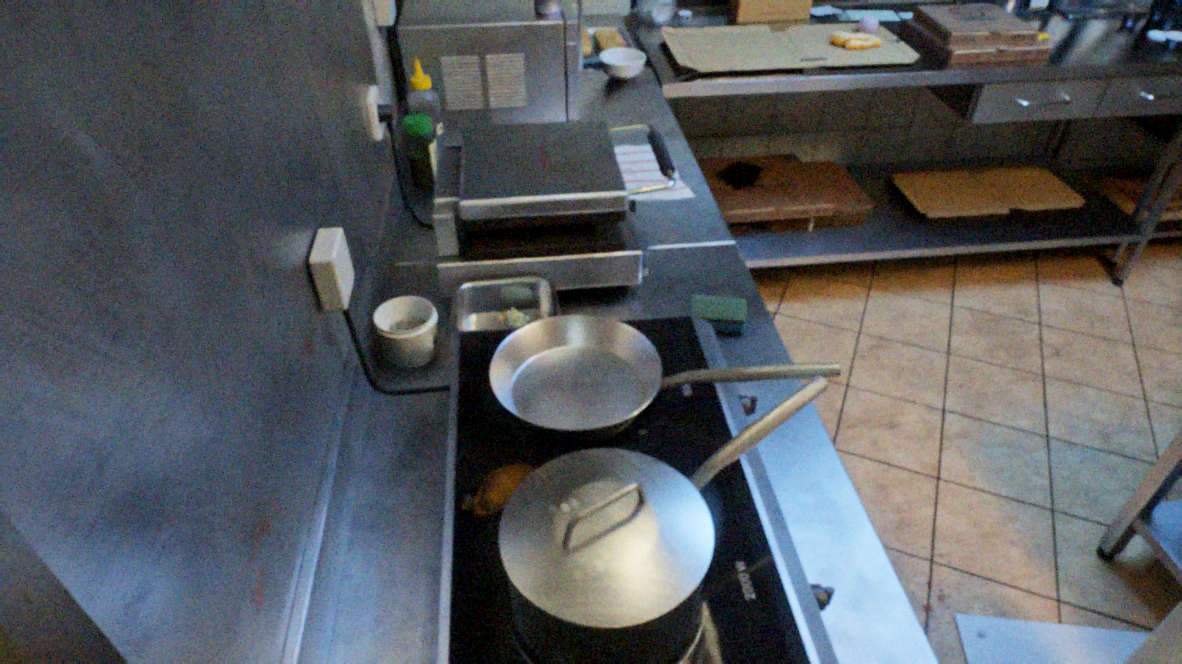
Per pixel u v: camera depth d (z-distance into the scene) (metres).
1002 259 3.075
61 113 0.446
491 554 0.828
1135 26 2.574
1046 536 2.031
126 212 0.511
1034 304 2.838
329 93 1.106
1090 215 2.879
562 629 0.663
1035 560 1.973
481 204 1.218
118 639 0.463
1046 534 2.036
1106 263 3.028
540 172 1.290
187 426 0.576
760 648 0.744
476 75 1.710
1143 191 3.068
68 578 0.419
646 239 1.517
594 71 2.243
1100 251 3.121
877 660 0.837
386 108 1.423
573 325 1.085
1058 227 2.811
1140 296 2.877
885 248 2.699
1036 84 2.314
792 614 0.772
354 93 1.283
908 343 2.661
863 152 3.180
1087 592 1.900
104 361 0.471
